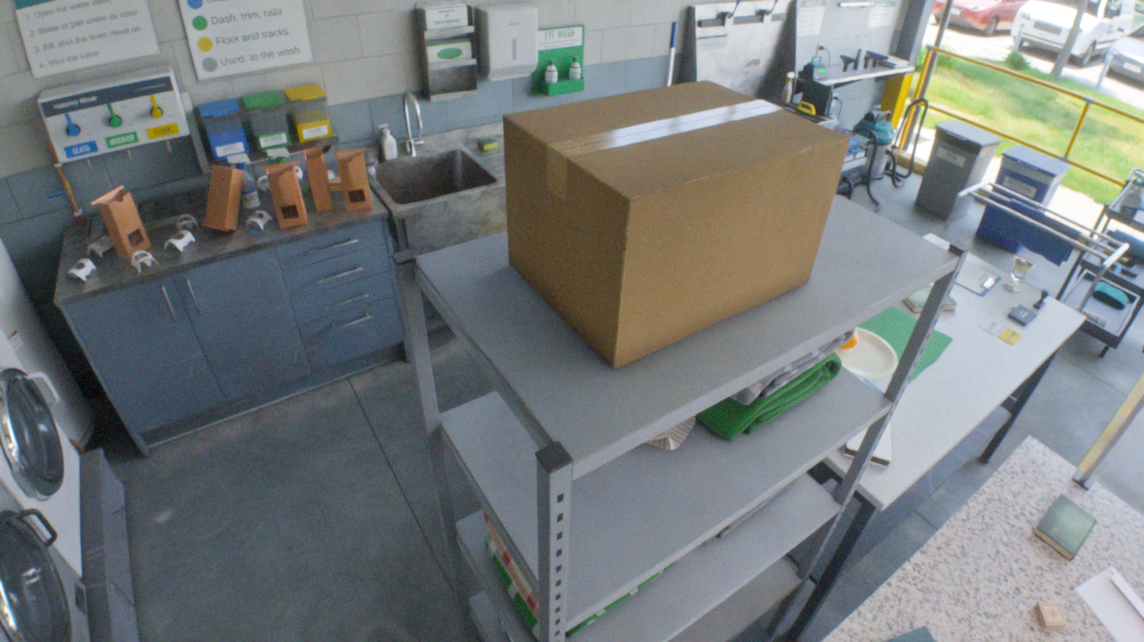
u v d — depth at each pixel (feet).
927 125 28.317
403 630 6.574
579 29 10.946
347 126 9.494
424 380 3.618
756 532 4.713
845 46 15.679
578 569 3.119
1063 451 9.030
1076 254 14.413
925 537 7.778
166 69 7.362
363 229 8.499
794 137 2.674
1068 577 4.776
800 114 13.827
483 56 9.993
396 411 9.304
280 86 8.603
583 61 11.404
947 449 5.379
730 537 4.670
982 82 35.583
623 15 11.381
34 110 6.845
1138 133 30.517
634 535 3.297
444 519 4.434
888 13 16.047
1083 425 9.505
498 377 2.525
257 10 7.884
